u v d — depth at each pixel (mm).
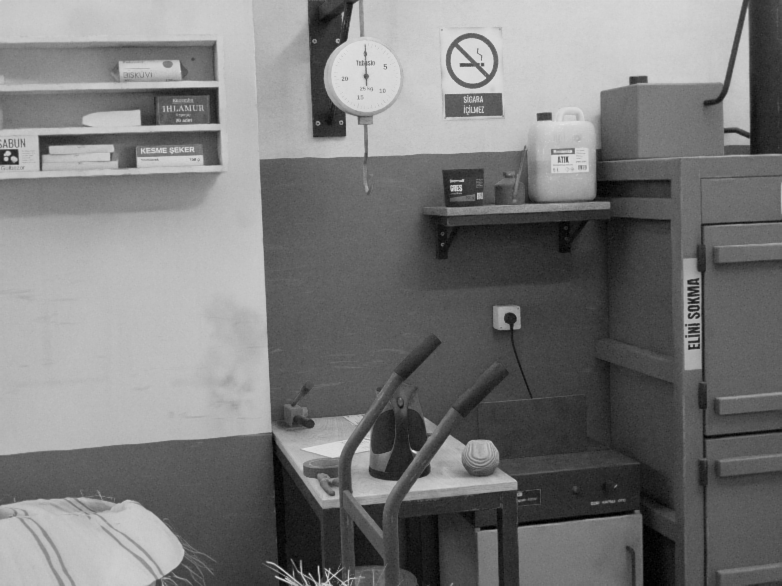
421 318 3696
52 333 3227
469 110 3675
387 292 3664
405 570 3490
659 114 3499
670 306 3414
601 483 3411
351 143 3600
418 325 3696
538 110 3730
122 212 3244
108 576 2663
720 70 3865
